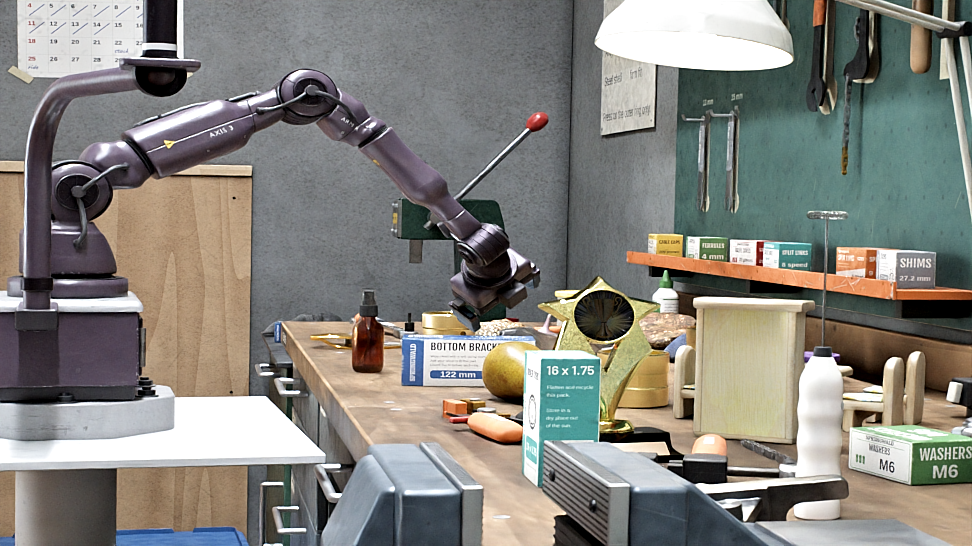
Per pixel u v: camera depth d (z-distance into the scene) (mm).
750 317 1452
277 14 3749
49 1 3660
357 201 3806
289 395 2430
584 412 1201
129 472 3745
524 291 2049
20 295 1767
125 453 1632
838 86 2208
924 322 1940
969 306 1828
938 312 1845
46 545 1781
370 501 602
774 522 689
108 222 3703
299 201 3783
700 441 1318
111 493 1820
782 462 1325
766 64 1397
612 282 3479
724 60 1425
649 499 591
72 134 3687
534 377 1215
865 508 1137
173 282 3736
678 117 2935
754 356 1451
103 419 1725
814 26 2250
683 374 1601
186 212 3732
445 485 588
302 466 2537
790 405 1437
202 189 3735
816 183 2281
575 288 3814
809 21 2315
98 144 1807
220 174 3733
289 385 3001
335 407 1750
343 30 3777
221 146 1853
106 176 1798
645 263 2772
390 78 3802
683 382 1602
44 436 1711
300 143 3775
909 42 1990
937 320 1906
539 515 1091
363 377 1945
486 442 1425
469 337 1886
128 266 3717
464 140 3840
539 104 3866
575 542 645
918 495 1192
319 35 3768
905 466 1238
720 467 1216
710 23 1276
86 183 1778
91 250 1778
